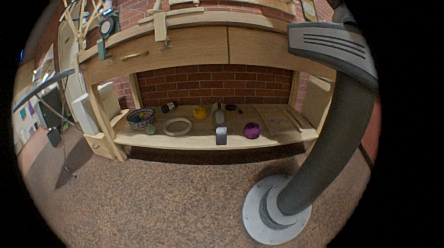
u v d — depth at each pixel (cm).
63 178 50.8
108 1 54.8
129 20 79.4
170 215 49.8
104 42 35.4
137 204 53.9
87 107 70.0
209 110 104.6
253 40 37.4
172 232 40.1
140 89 115.7
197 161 86.0
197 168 80.3
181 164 84.3
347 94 9.7
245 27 35.3
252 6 66.1
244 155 85.8
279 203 34.8
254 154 84.9
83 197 45.2
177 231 40.9
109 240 24.8
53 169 52.5
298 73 82.6
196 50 42.3
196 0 31.1
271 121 81.9
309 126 68.3
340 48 5.2
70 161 73.3
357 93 6.2
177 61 45.0
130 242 29.2
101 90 86.1
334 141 14.5
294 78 87.9
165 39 34.2
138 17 78.5
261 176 66.5
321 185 16.7
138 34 35.3
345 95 10.5
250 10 68.7
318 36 9.2
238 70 98.5
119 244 25.2
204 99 115.2
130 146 102.6
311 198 19.9
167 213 50.9
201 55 43.1
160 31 32.8
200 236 38.1
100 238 22.9
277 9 61.1
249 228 35.2
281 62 39.5
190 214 50.6
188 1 70.7
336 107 14.4
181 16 31.1
